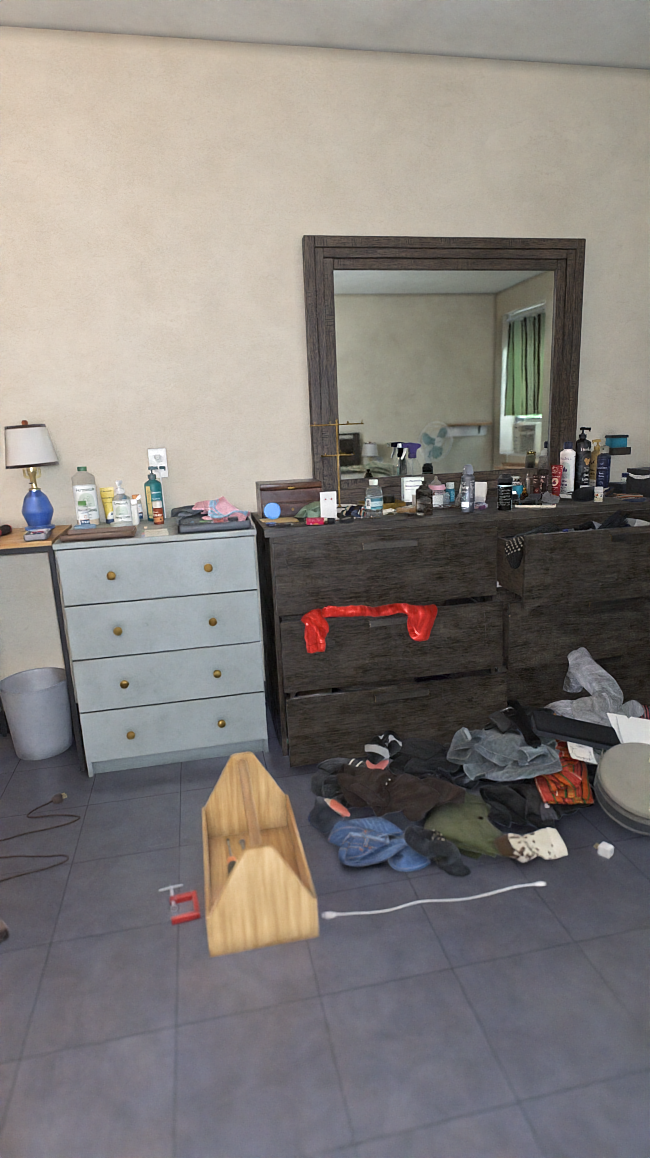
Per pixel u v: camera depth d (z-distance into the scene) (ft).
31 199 7.556
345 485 8.865
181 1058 4.177
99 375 8.121
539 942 4.973
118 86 7.479
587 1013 4.367
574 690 8.125
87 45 7.333
